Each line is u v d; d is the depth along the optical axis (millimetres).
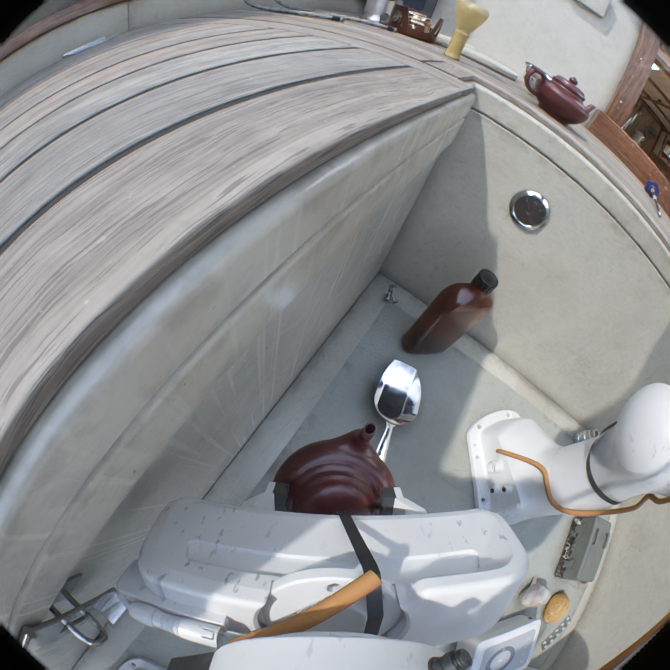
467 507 442
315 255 133
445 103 173
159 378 74
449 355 573
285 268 113
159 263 59
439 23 346
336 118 102
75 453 52
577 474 294
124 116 84
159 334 64
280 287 119
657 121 1326
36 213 57
